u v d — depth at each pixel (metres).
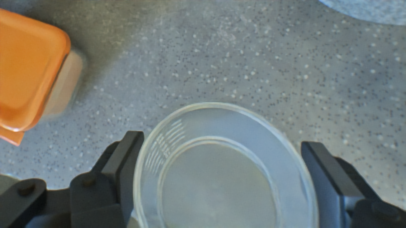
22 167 0.326
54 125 0.331
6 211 0.087
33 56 0.282
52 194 0.102
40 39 0.286
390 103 0.260
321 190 0.104
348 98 0.269
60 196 0.100
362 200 0.086
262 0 0.315
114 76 0.331
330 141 0.262
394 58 0.269
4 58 0.289
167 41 0.328
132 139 0.129
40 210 0.094
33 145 0.330
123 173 0.109
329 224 0.098
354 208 0.083
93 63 0.342
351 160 0.255
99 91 0.330
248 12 0.315
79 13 0.368
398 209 0.083
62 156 0.318
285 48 0.294
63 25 0.368
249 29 0.309
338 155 0.258
